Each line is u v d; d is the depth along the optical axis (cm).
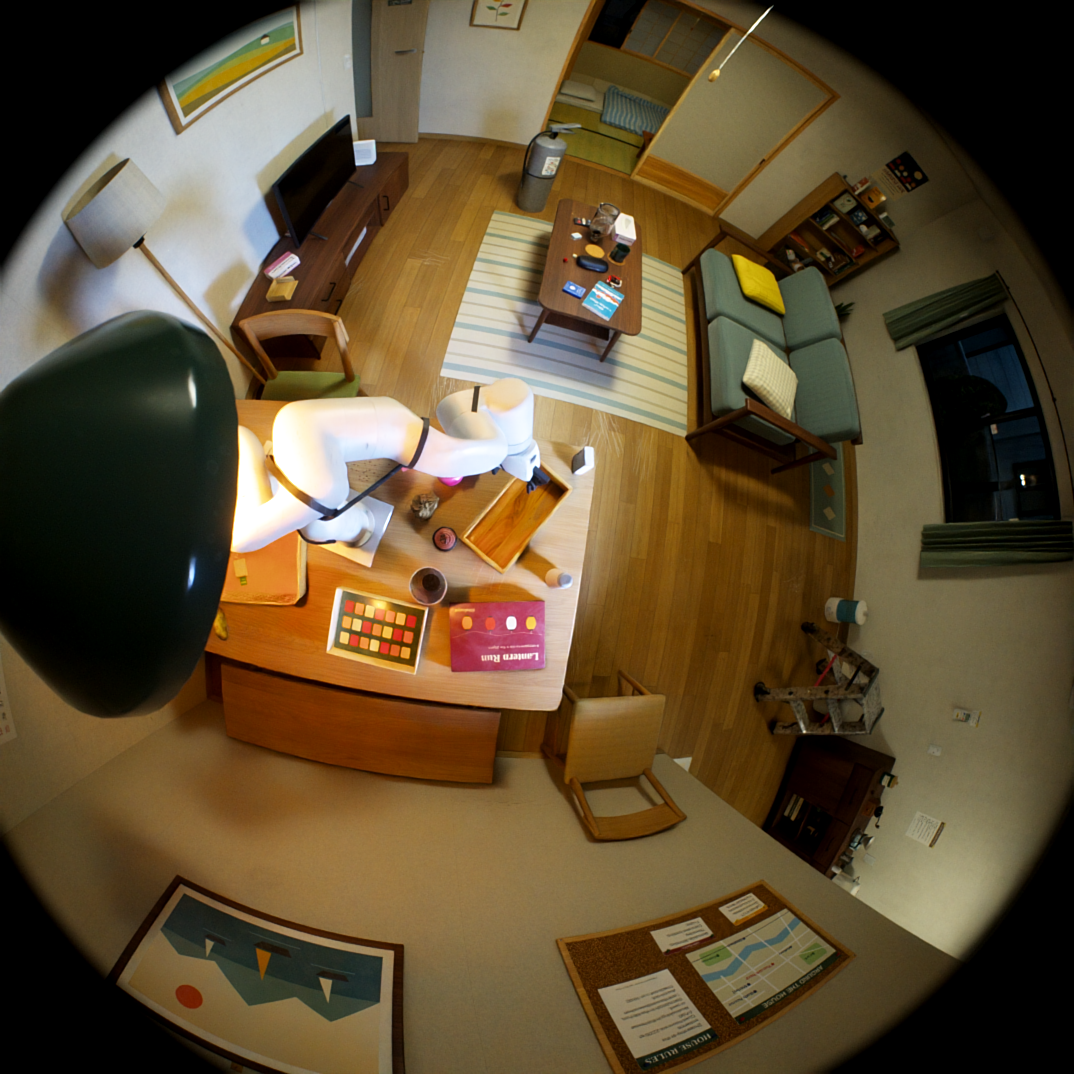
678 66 122.9
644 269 196.3
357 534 87.2
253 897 46.8
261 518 34.7
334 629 93.3
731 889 73.8
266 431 89.6
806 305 151.5
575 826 116.2
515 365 177.3
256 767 103.8
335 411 38.0
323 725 118.5
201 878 42.6
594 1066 18.6
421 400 168.1
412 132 148.9
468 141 171.0
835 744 193.0
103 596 10.9
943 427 144.0
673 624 194.7
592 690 184.6
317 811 93.9
